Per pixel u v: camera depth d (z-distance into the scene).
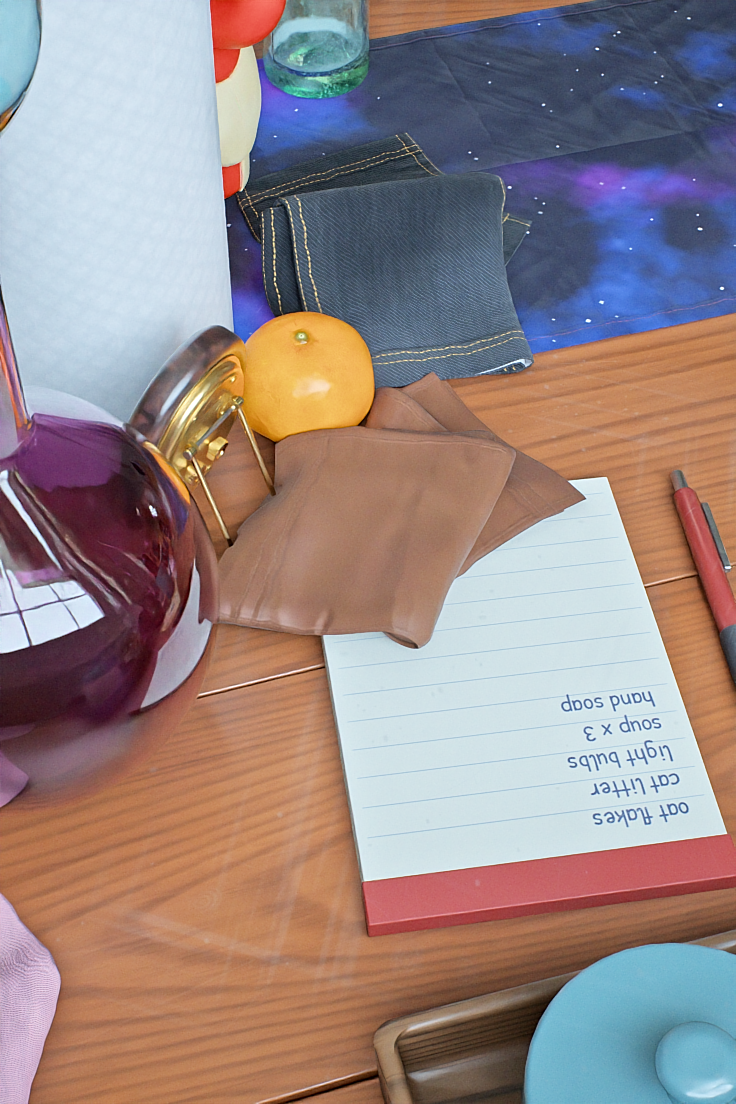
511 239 0.792
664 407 0.720
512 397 0.724
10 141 0.573
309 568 0.631
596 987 0.446
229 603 0.626
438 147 0.849
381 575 0.622
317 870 0.566
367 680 0.610
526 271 0.781
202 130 0.617
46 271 0.616
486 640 0.623
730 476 0.692
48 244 0.606
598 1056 0.433
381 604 0.611
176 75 0.585
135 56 0.564
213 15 0.736
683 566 0.659
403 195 0.738
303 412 0.669
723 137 0.856
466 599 0.636
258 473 0.692
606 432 0.710
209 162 0.632
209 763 0.595
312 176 0.826
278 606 0.624
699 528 0.658
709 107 0.875
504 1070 0.509
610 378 0.733
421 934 0.549
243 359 0.641
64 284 0.621
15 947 0.540
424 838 0.565
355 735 0.594
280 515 0.644
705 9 0.942
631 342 0.749
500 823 0.569
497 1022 0.502
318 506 0.644
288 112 0.870
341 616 0.616
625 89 0.886
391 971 0.540
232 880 0.563
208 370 0.609
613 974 0.449
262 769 0.593
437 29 0.925
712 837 0.565
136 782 0.589
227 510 0.678
